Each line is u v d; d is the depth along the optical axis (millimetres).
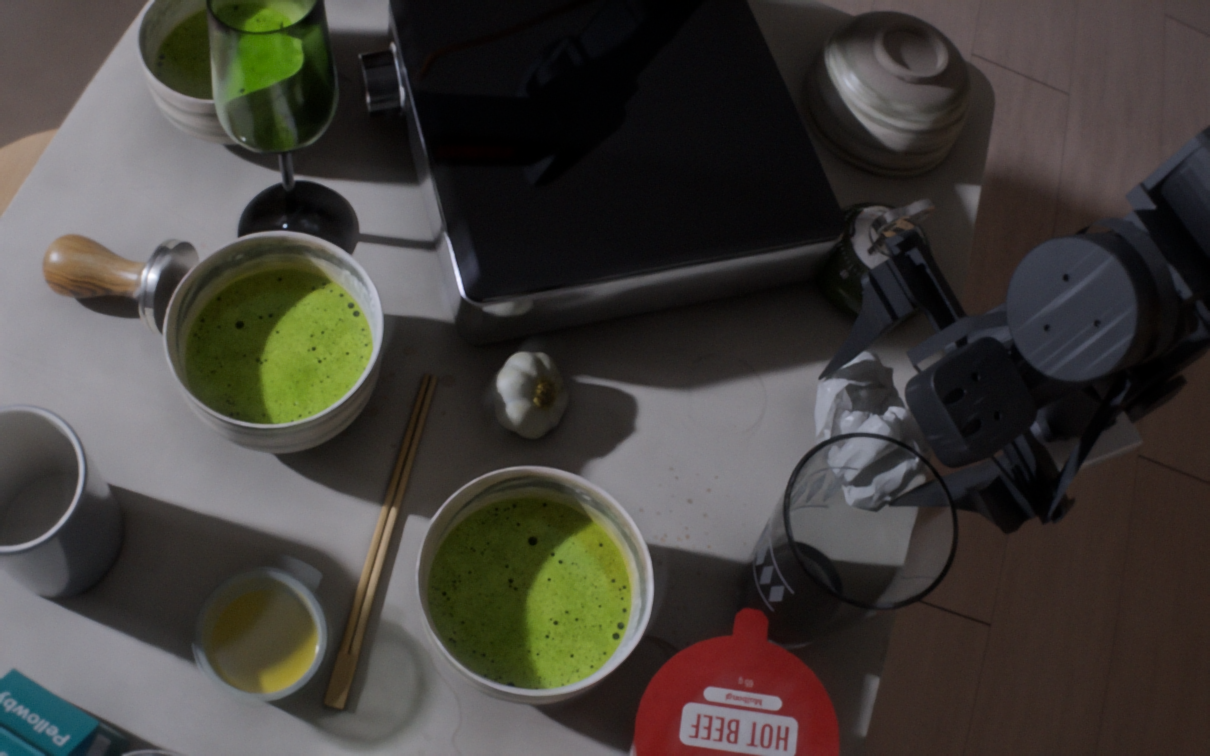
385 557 655
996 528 1522
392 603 647
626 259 678
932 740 1387
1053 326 480
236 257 652
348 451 681
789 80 852
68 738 512
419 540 665
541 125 710
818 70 812
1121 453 750
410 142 750
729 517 699
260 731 606
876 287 594
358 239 742
